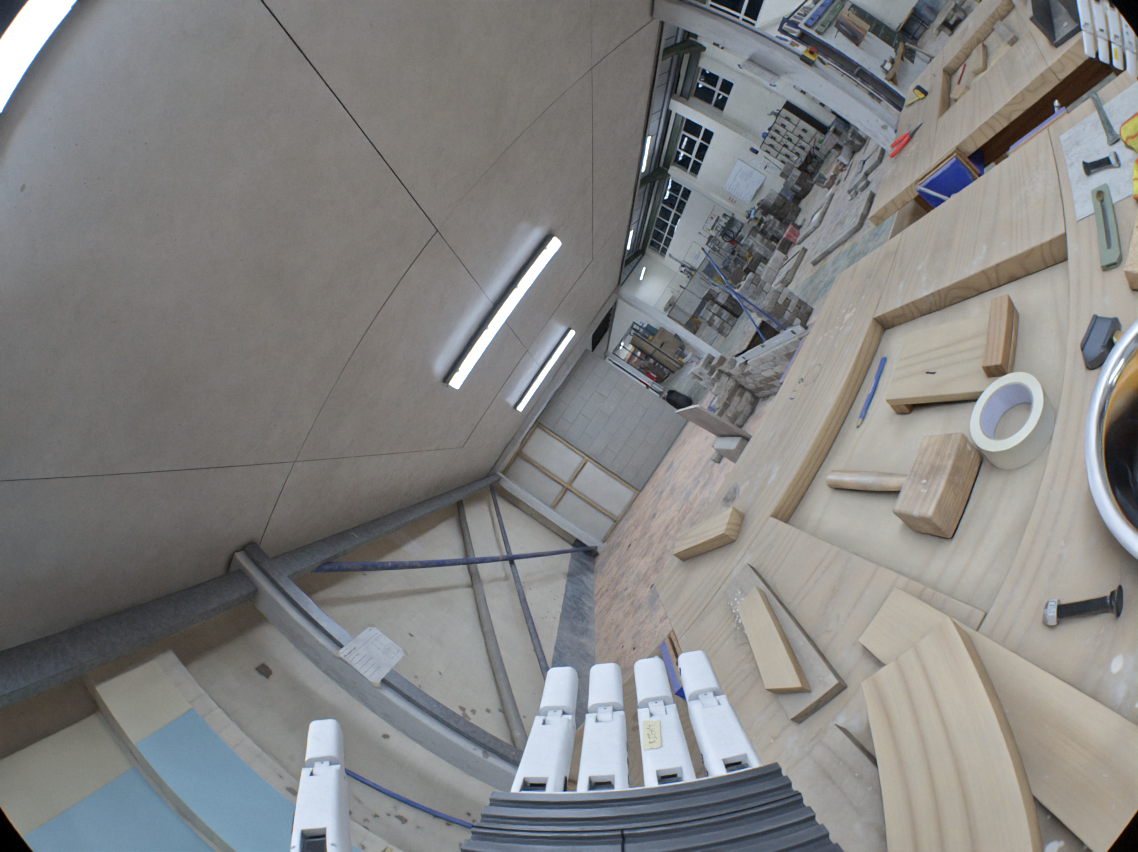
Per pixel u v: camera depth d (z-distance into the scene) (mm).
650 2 1316
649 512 4996
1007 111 304
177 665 761
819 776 216
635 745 1208
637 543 4568
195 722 642
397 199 1157
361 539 2216
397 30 640
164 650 759
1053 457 178
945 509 304
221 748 640
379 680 1268
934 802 92
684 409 2531
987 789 66
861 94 1211
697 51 6838
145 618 708
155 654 713
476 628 2644
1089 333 147
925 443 370
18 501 275
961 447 308
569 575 4921
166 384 701
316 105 643
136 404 622
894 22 3152
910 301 556
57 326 320
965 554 273
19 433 269
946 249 478
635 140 2638
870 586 351
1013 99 266
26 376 267
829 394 722
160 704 582
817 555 483
